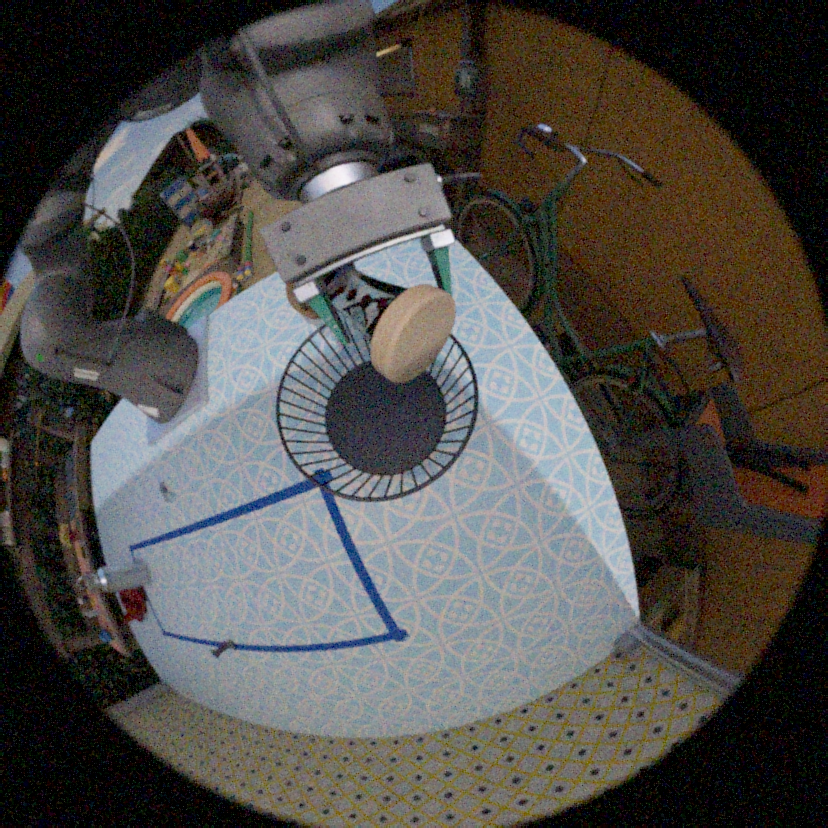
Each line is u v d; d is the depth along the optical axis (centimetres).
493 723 17.9
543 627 26.3
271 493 35.0
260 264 165.7
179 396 37.5
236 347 42.9
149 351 28.7
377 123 6.8
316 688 24.2
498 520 32.1
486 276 43.1
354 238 11.4
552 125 42.4
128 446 39.8
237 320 45.0
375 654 27.0
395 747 15.6
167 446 38.6
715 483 23.8
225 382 41.0
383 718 21.6
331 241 11.2
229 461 36.8
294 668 25.7
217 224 217.6
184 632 26.1
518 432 35.1
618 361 106.0
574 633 24.9
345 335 16.9
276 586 30.8
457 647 26.8
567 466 33.2
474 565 30.6
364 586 30.6
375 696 23.8
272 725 18.0
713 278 29.6
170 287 141.3
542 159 66.3
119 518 34.3
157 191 159.4
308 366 40.1
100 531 32.8
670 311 59.2
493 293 41.8
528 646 25.5
